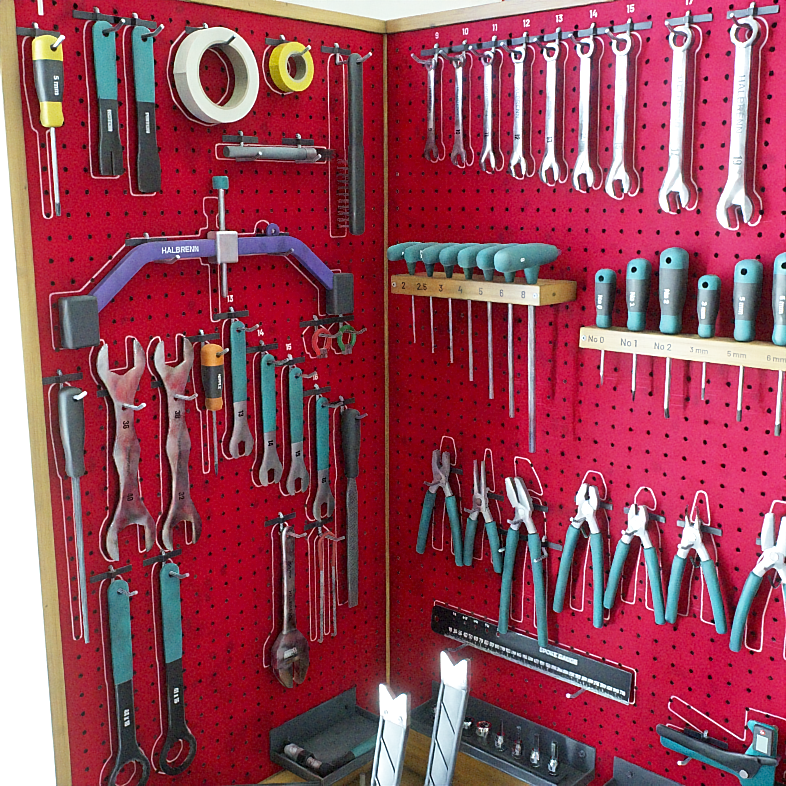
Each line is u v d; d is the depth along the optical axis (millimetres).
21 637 1215
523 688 1476
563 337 1338
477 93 1373
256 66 1258
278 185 1355
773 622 1197
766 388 1160
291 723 1507
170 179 1225
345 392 1505
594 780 1413
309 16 1351
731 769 1235
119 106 1160
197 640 1353
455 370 1473
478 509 1451
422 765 1641
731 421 1195
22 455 1142
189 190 1248
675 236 1208
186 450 1282
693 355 1173
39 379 1126
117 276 1158
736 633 1207
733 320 1212
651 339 1207
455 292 1340
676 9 1166
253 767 1464
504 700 1504
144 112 1168
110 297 1154
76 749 1231
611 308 1257
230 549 1376
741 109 1113
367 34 1442
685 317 1215
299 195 1385
